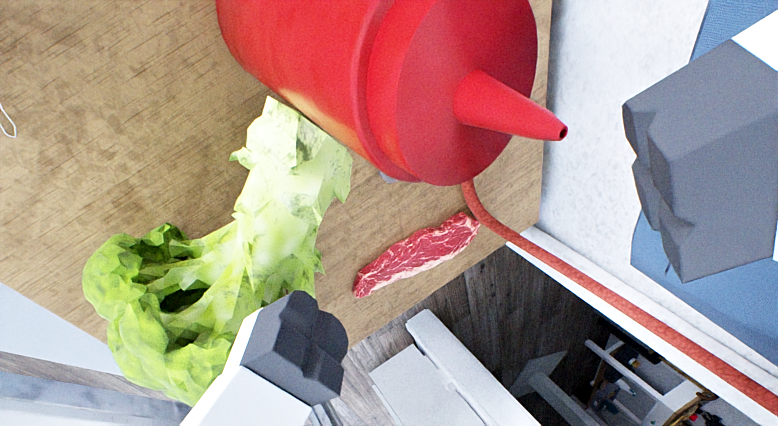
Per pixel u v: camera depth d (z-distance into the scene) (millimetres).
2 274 220
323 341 77
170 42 188
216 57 201
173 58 193
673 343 285
